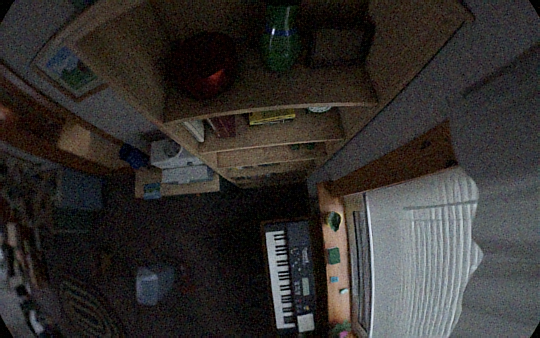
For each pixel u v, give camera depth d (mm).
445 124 256
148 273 1282
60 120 1967
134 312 1501
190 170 1003
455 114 183
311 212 1702
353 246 925
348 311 879
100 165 1691
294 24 320
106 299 1497
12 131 384
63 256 1568
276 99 436
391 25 296
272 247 1065
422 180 381
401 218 471
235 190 1757
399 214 488
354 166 753
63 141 2002
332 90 444
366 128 615
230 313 1576
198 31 424
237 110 431
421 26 212
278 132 706
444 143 266
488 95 118
